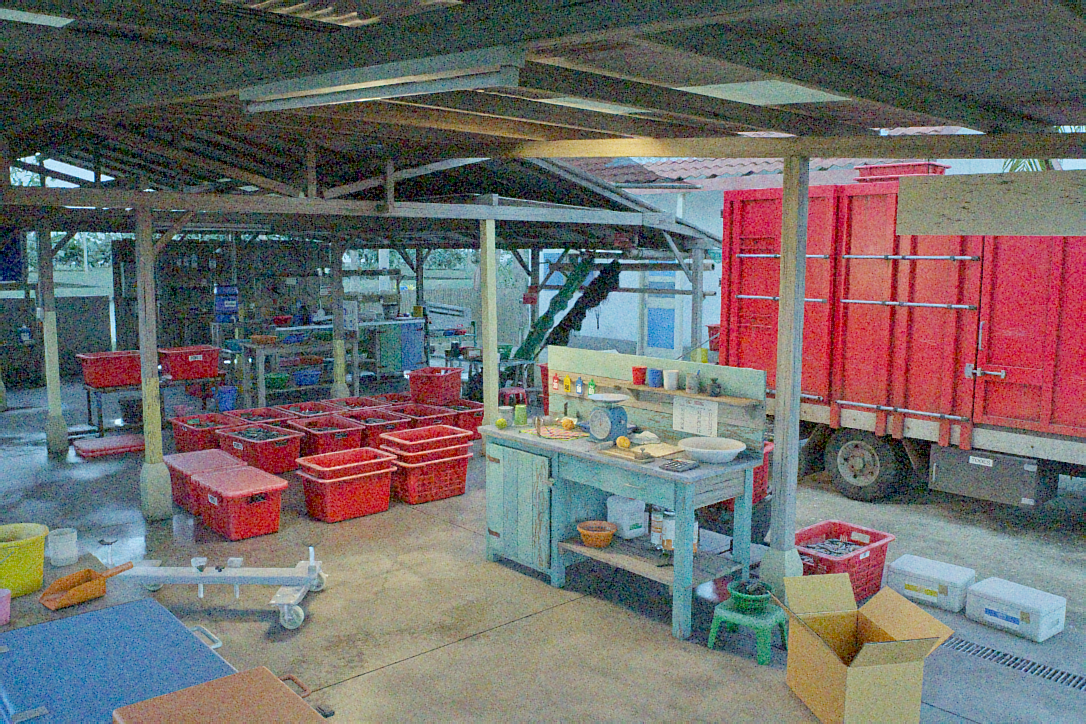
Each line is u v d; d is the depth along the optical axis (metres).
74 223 10.569
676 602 4.257
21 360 12.791
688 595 4.248
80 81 3.702
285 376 10.104
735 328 7.137
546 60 3.175
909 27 2.265
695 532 4.566
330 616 4.502
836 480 6.769
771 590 4.117
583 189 9.150
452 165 7.514
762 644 3.989
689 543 4.212
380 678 3.845
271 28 2.417
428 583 4.969
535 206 8.926
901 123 4.459
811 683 3.574
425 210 7.376
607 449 4.609
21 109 4.604
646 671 3.925
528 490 4.984
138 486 6.965
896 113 4.086
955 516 6.266
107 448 8.031
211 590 4.830
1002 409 5.771
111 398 11.156
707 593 4.838
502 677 3.864
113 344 16.761
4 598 2.630
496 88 3.974
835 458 6.771
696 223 14.413
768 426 7.080
